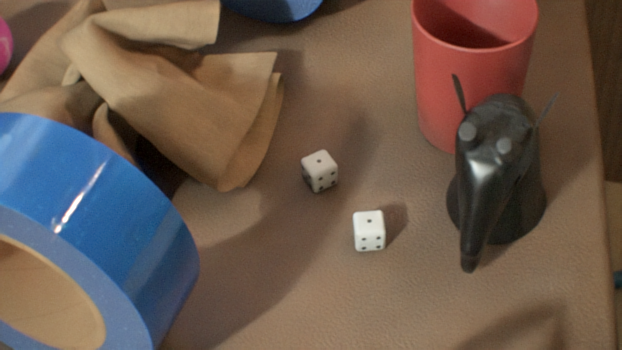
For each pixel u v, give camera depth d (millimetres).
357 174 605
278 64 667
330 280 557
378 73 658
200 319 545
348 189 598
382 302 547
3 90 649
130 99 575
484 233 520
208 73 636
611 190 954
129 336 467
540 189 574
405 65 662
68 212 433
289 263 566
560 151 609
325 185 594
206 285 559
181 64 641
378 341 532
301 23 692
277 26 691
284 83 656
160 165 616
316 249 571
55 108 584
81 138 453
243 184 598
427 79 576
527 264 558
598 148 612
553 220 577
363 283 555
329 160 591
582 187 591
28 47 691
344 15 696
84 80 634
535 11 561
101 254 435
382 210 587
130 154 585
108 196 445
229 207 593
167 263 463
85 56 580
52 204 432
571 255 560
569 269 555
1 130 457
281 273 562
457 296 547
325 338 534
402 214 584
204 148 573
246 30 690
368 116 634
